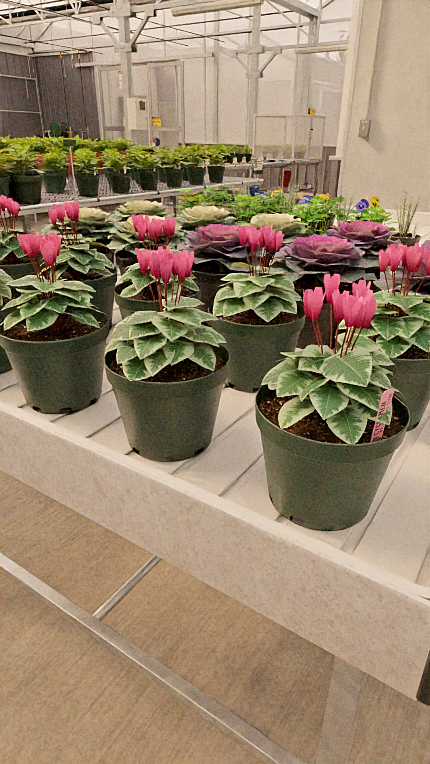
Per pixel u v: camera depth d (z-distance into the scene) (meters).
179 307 0.602
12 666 1.170
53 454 0.616
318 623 0.462
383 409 0.473
